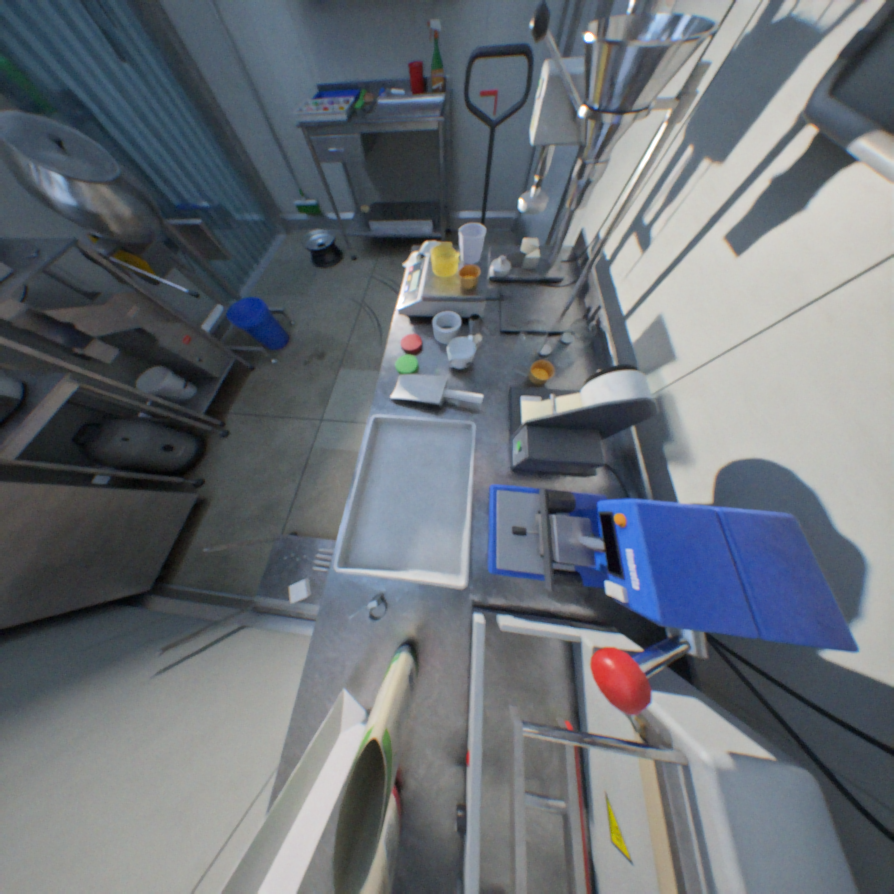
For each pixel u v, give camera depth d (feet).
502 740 1.148
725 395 1.236
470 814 0.974
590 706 1.076
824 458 0.887
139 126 6.732
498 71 5.323
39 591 2.811
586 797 1.062
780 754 0.633
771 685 0.979
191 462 4.904
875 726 0.741
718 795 0.582
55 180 3.032
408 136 6.397
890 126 0.802
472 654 1.245
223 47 5.384
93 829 1.334
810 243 0.970
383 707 0.907
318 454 5.058
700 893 0.589
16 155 2.874
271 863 0.726
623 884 0.823
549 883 0.974
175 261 5.344
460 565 1.510
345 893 0.687
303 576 3.768
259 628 3.443
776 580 0.618
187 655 2.753
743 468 1.134
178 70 5.523
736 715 1.085
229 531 4.503
